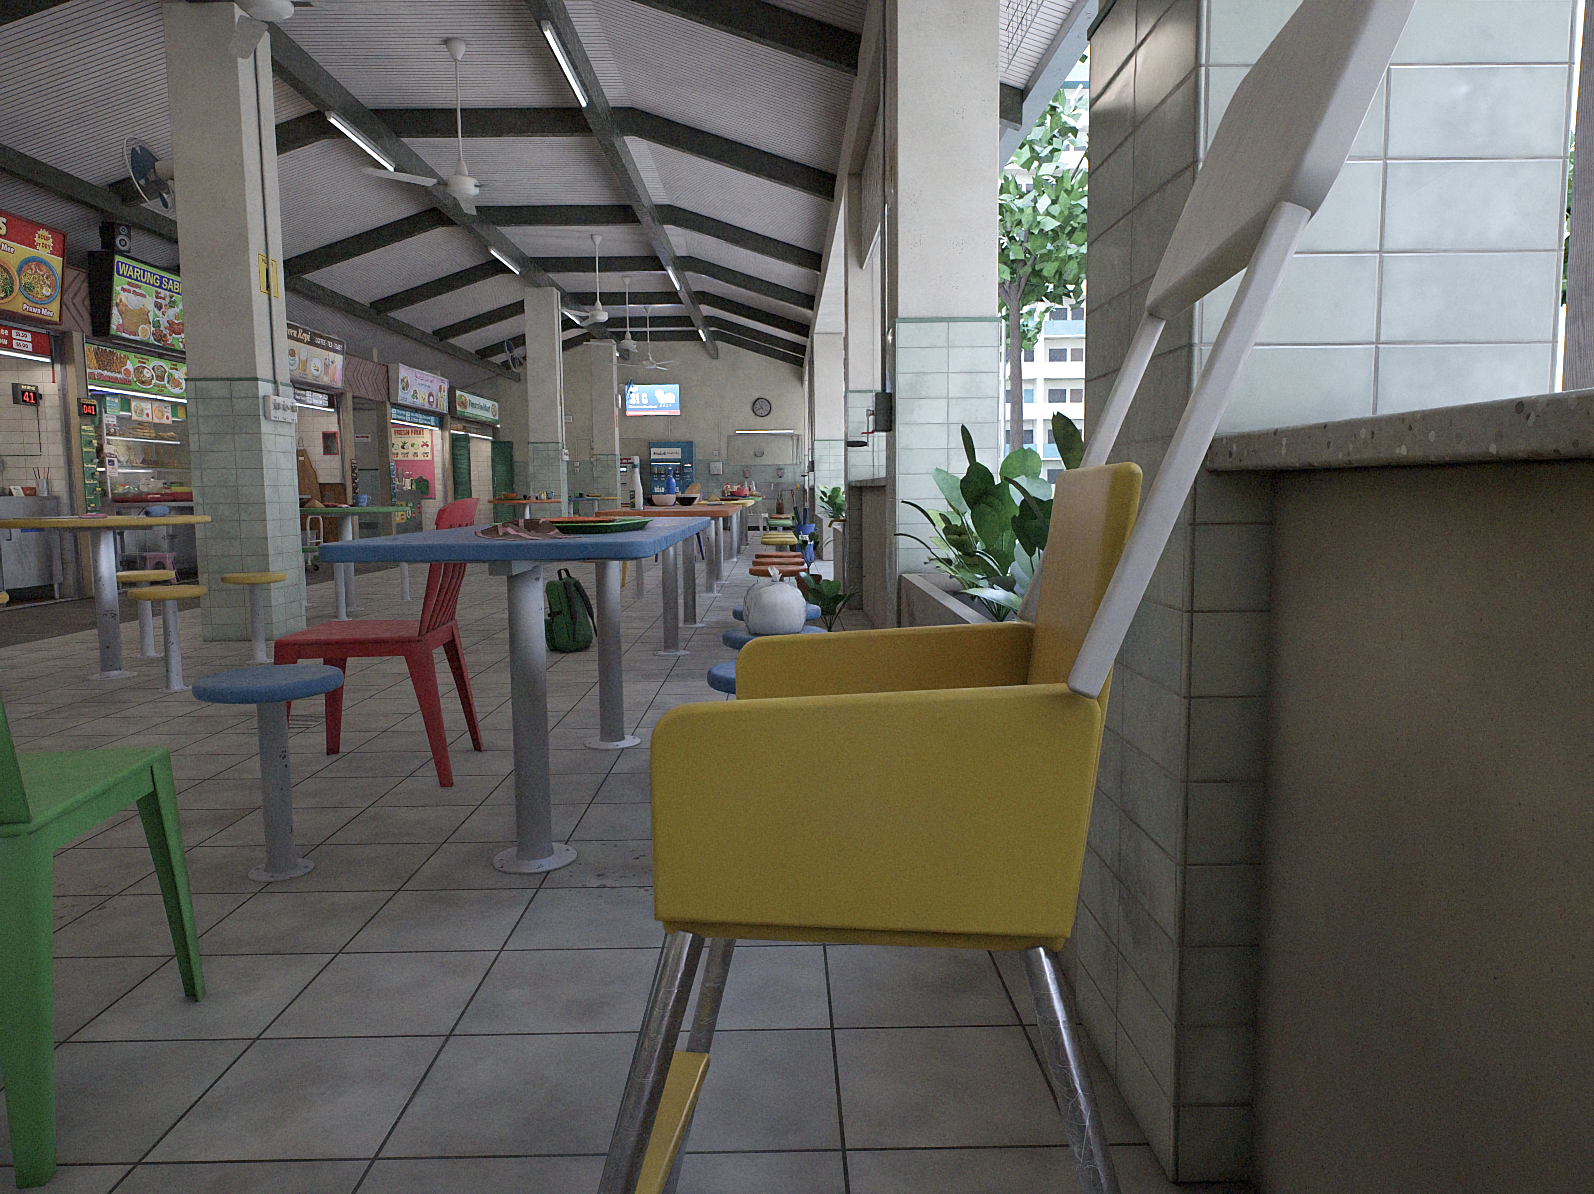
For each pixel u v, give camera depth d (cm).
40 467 866.8
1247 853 121.5
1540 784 76.6
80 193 798.2
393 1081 149.4
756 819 69.1
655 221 1074.4
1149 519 62.1
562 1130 137.5
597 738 351.3
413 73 774.0
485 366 1891.6
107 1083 149.7
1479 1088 83.8
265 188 598.4
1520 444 67.0
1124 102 137.1
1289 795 114.7
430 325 1598.3
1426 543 89.8
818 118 740.6
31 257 792.0
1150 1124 132.1
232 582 509.1
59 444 865.2
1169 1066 125.3
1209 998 123.2
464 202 766.2
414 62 754.3
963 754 66.9
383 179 1018.1
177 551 1069.4
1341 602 103.5
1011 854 67.2
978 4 398.9
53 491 868.9
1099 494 69.9
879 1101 143.2
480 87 802.2
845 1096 144.4
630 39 705.5
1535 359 116.4
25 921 128.7
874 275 701.3
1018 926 67.6
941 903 68.1
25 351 823.9
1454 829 86.5
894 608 426.7
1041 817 66.7
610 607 340.7
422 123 845.9
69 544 873.4
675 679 464.9
